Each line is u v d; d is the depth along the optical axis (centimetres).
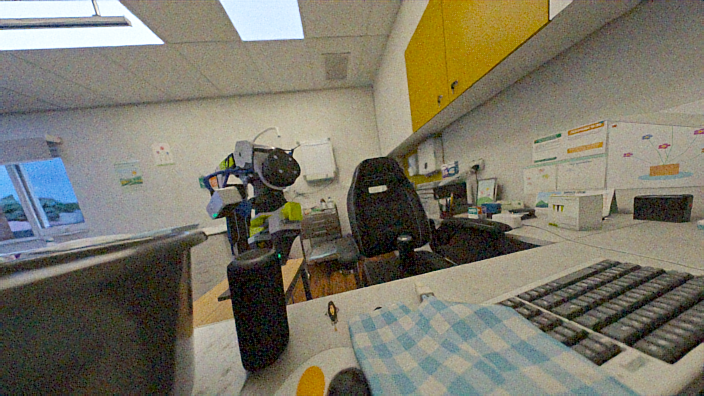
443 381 15.0
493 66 62.1
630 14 48.8
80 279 8.3
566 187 68.4
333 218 155.3
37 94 137.9
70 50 109.5
